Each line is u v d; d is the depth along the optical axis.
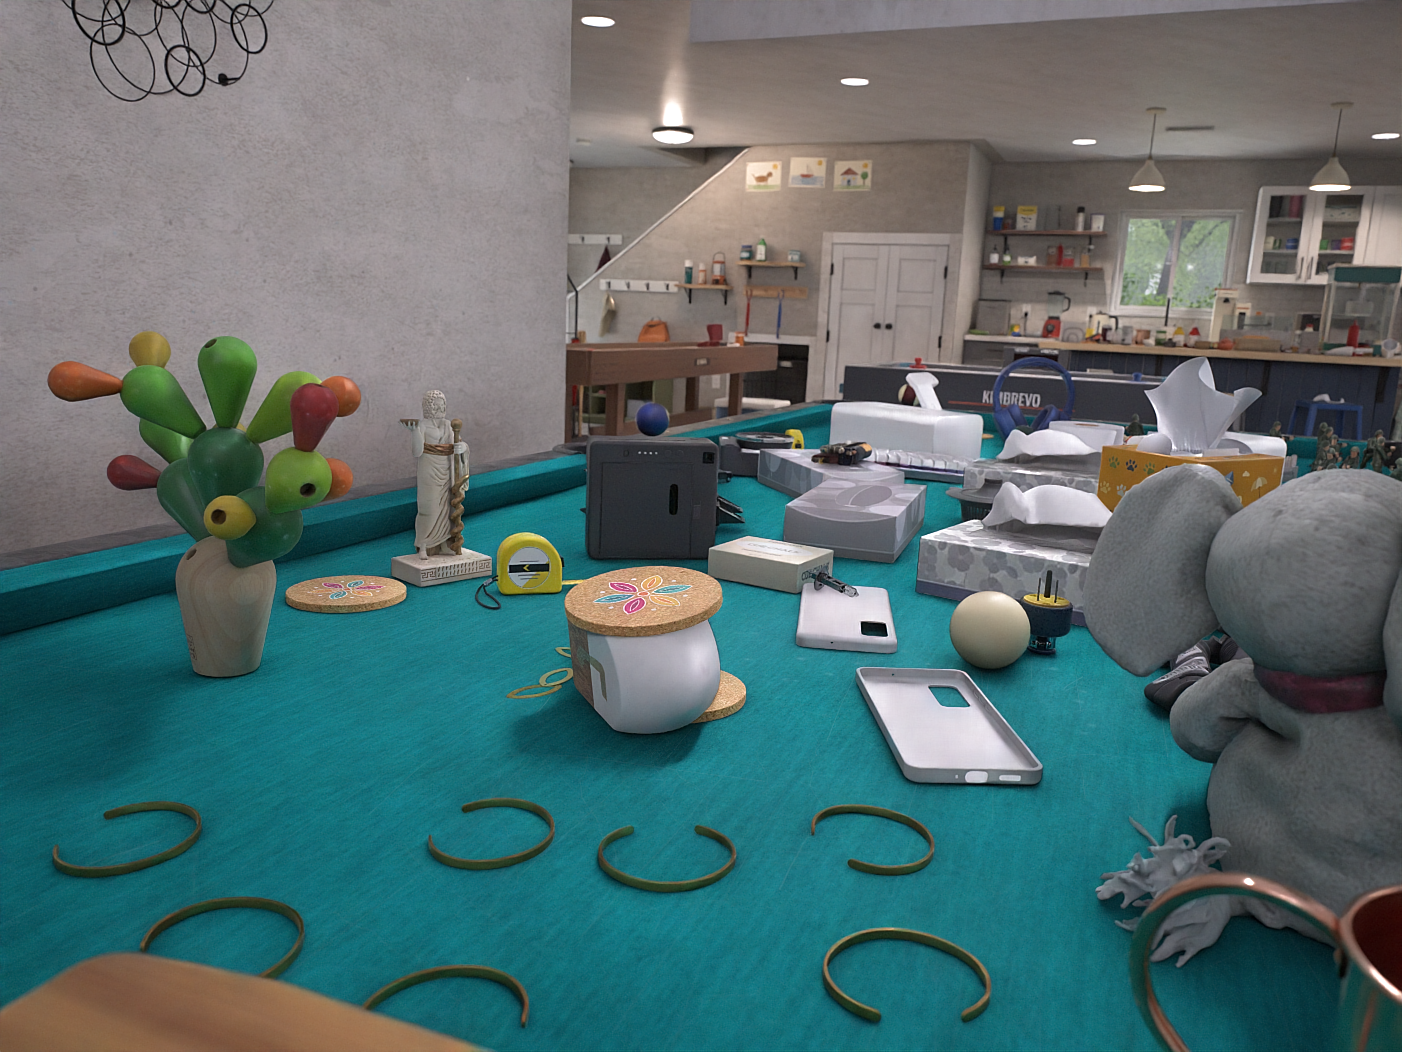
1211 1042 0.372
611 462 1.026
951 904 0.453
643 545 1.048
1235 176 8.170
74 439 1.916
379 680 0.689
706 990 0.389
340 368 2.512
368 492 1.131
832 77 6.008
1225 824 0.474
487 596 0.897
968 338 8.543
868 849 0.497
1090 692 0.727
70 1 1.815
